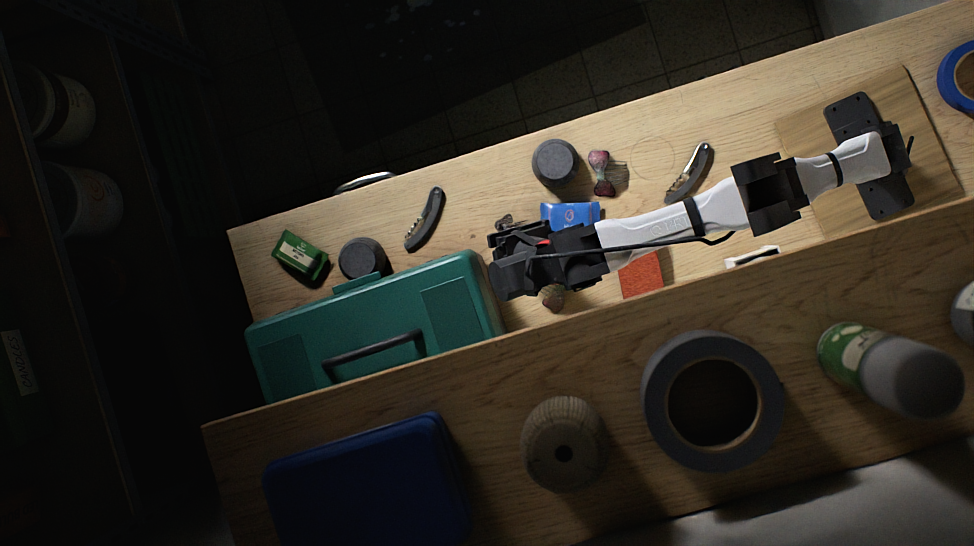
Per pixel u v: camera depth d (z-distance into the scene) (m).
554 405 0.670
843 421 0.704
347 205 1.360
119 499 1.337
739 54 2.127
